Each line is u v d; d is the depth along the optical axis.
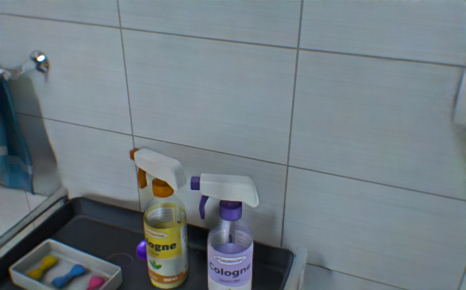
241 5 0.659
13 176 0.929
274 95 0.704
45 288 0.733
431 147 0.655
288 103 0.702
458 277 0.736
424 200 0.696
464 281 0.735
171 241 0.718
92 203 0.918
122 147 0.868
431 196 0.689
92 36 0.776
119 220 0.910
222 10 0.672
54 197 0.886
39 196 1.023
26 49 0.841
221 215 0.651
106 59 0.787
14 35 0.836
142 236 0.889
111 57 0.782
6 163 0.850
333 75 0.657
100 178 0.928
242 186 0.624
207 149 0.798
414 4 0.579
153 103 0.794
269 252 0.808
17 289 0.767
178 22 0.707
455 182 0.666
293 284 0.692
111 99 0.824
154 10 0.712
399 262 0.763
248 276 0.696
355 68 0.641
